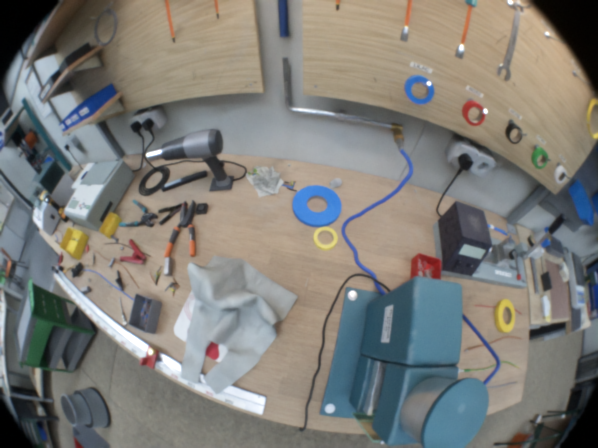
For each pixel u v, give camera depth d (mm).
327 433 902
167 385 1023
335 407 331
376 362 304
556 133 159
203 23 249
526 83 140
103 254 518
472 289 442
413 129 449
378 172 626
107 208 559
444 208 572
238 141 643
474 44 158
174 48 300
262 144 638
